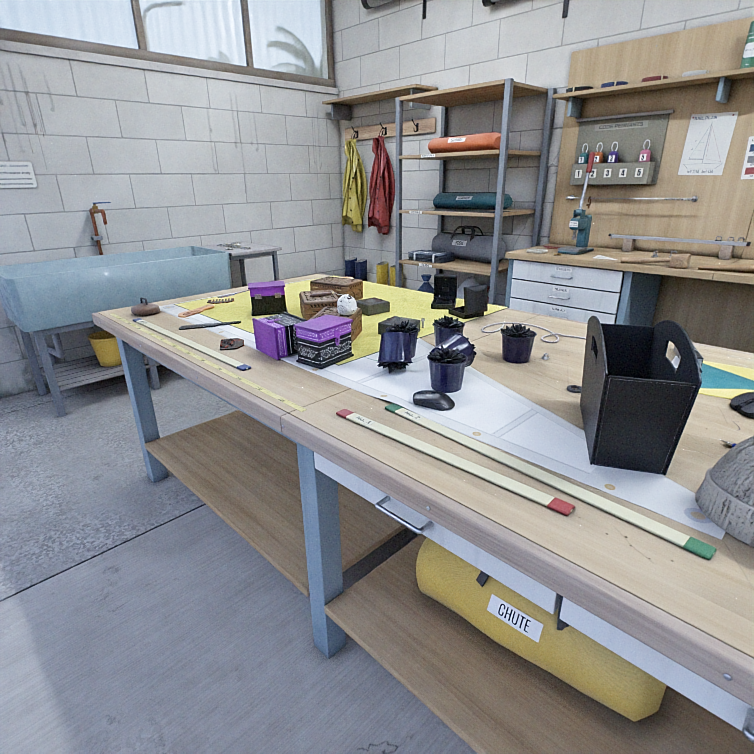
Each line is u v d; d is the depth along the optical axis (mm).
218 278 3343
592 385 918
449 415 1070
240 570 1732
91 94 3093
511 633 1113
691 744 982
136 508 2073
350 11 4015
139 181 3418
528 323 1736
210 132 3670
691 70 2539
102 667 1393
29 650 1448
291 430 1063
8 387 3193
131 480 2270
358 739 1202
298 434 1046
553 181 3224
